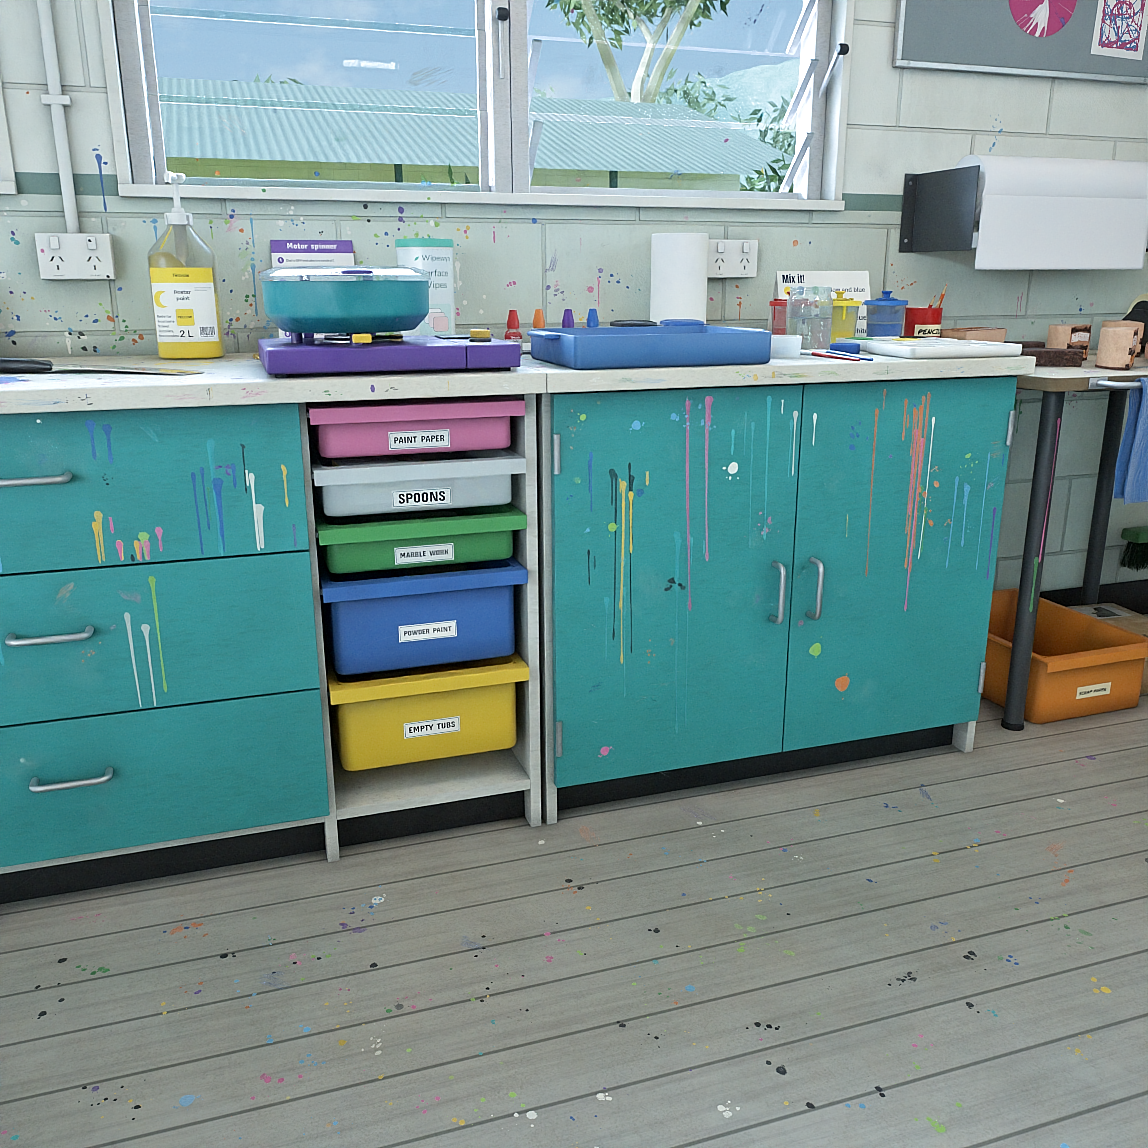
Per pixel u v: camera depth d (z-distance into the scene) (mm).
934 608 1866
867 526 1773
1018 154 2334
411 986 1349
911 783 1886
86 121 1747
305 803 1579
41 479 1313
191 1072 1204
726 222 2156
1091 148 2391
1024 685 2078
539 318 1792
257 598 1474
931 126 2247
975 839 1697
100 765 1465
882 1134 1114
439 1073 1201
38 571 1383
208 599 1452
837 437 1707
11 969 1384
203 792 1523
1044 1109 1147
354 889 1564
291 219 1888
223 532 1434
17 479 1305
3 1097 1168
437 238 1979
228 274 1879
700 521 1667
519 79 1993
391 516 1864
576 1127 1125
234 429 1404
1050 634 2440
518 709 1749
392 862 1635
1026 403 2522
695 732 1771
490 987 1347
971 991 1337
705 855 1653
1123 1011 1300
